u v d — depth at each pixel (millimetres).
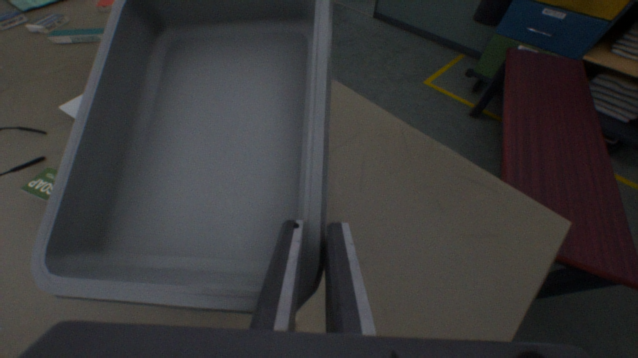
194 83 172
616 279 639
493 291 267
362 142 397
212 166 153
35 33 634
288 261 75
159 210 150
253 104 162
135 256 143
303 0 159
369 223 315
